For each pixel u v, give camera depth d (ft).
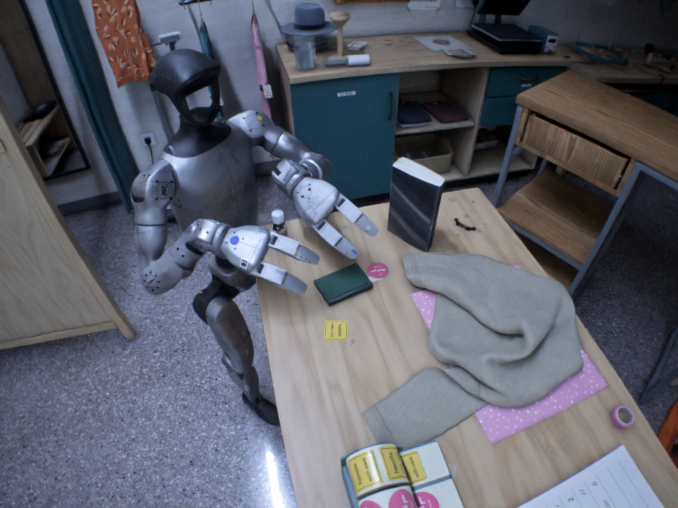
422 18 7.151
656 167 3.455
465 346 2.252
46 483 4.112
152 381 5.292
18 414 4.742
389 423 1.966
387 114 6.567
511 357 2.048
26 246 4.106
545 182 5.912
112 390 5.155
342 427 1.967
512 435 1.903
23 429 4.592
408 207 2.692
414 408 2.021
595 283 6.474
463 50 6.584
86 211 8.034
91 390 5.130
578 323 2.376
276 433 4.828
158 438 4.711
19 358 5.410
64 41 4.787
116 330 5.885
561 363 2.069
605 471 1.695
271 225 3.050
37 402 4.911
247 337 3.714
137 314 6.114
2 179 3.456
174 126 7.394
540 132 4.320
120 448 4.570
